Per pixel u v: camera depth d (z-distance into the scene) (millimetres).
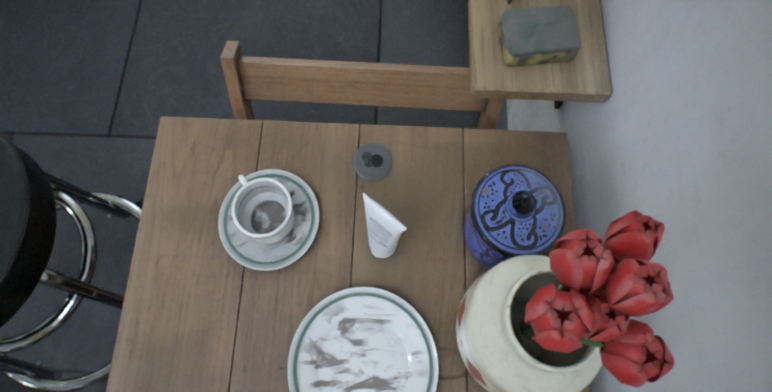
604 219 696
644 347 332
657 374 337
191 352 679
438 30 1730
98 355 1390
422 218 739
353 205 746
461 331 559
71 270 1468
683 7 526
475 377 562
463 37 1720
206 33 1734
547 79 687
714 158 467
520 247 602
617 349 343
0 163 751
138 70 1688
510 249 603
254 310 697
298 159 771
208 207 747
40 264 762
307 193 730
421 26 1736
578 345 326
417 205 745
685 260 506
